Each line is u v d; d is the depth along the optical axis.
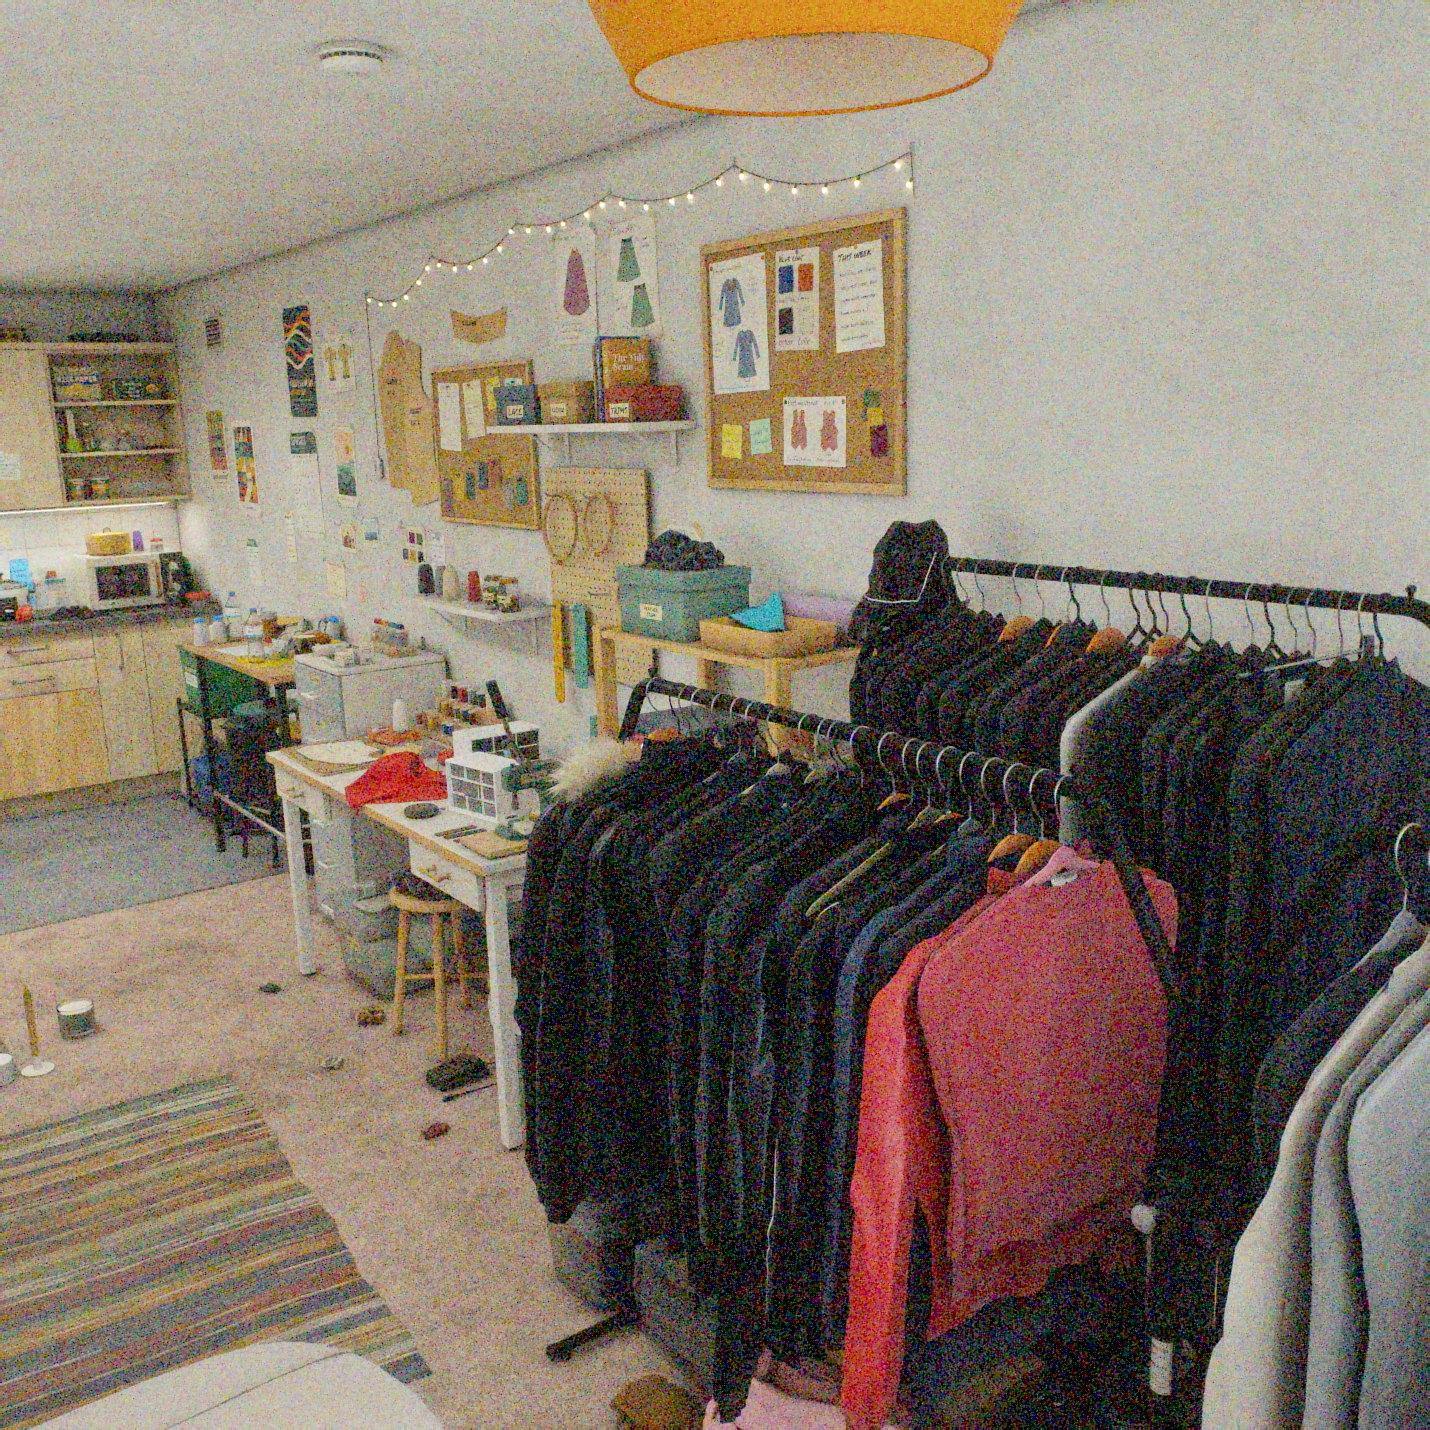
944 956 1.562
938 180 2.655
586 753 2.307
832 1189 1.669
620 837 2.065
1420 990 1.317
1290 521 2.176
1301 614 2.185
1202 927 1.853
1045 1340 2.430
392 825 3.628
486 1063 3.815
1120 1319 2.465
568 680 4.121
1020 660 2.260
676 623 3.037
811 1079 1.695
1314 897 1.429
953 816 1.822
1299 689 1.891
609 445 3.741
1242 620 2.271
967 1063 1.615
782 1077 1.703
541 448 4.040
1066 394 2.489
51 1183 3.339
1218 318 2.223
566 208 3.734
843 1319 1.679
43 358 6.436
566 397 3.540
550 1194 2.194
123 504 6.776
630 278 3.535
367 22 2.347
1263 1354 1.282
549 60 2.639
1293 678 1.882
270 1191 3.273
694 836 2.019
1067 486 2.518
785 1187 1.676
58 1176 3.370
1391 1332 1.275
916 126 2.679
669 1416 2.397
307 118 3.069
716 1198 1.894
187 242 5.052
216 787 5.854
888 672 2.328
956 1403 2.134
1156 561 2.389
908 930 1.634
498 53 2.576
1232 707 1.914
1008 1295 1.811
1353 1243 1.262
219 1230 3.121
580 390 3.498
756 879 1.846
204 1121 3.614
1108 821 1.597
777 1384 2.216
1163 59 2.232
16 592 6.503
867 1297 1.557
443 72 2.703
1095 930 1.707
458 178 3.899
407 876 3.888
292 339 5.499
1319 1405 1.229
